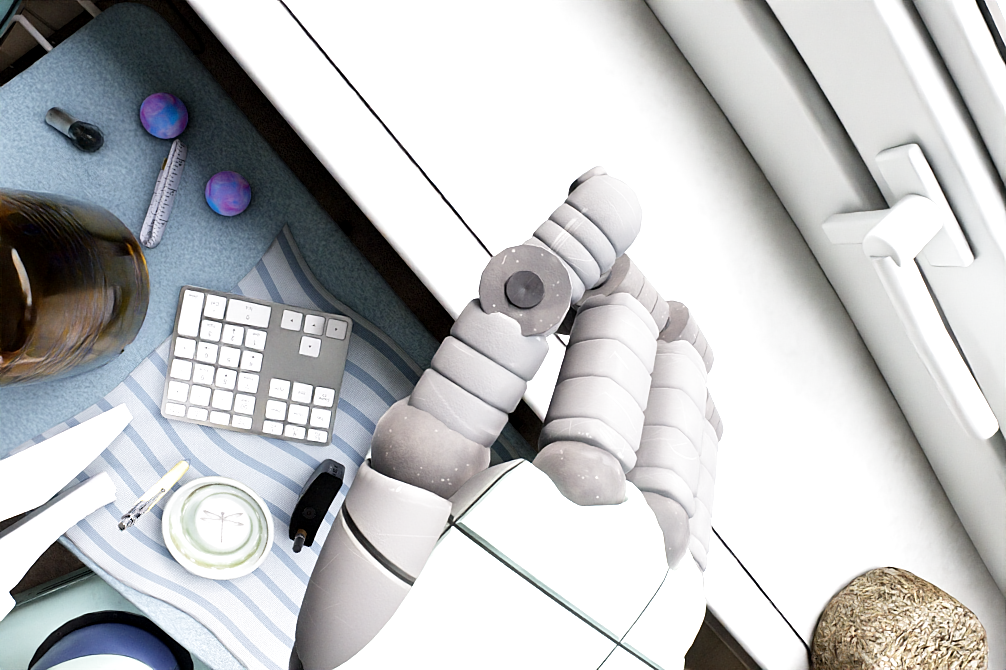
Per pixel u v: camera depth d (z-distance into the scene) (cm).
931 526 38.3
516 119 28.3
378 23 26.2
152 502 36.9
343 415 49.5
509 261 10.4
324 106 26.2
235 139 45.0
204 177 44.8
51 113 40.1
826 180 27.4
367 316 49.1
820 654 35.3
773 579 35.3
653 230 30.6
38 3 104.3
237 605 49.1
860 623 33.3
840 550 36.4
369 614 8.9
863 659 32.0
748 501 34.0
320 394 47.6
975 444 31.2
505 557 8.7
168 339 45.4
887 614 32.6
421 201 27.7
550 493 9.0
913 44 19.7
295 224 46.9
